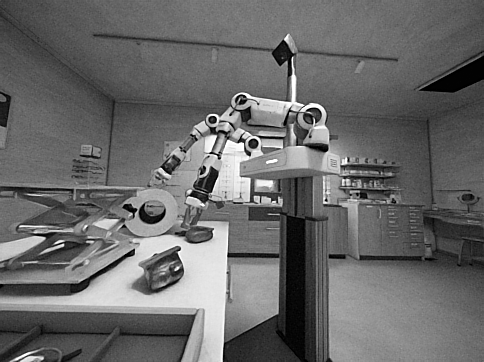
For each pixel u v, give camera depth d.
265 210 2.243
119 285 0.235
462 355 0.943
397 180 2.833
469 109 2.436
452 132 2.615
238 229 2.203
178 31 1.471
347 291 1.530
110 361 0.127
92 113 2.259
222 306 0.199
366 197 2.503
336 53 1.645
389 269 2.020
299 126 0.515
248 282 1.626
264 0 1.211
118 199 0.317
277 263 2.084
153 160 2.625
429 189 2.854
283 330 0.772
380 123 2.897
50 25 1.455
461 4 1.194
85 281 0.223
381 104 2.533
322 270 0.673
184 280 0.253
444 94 2.237
